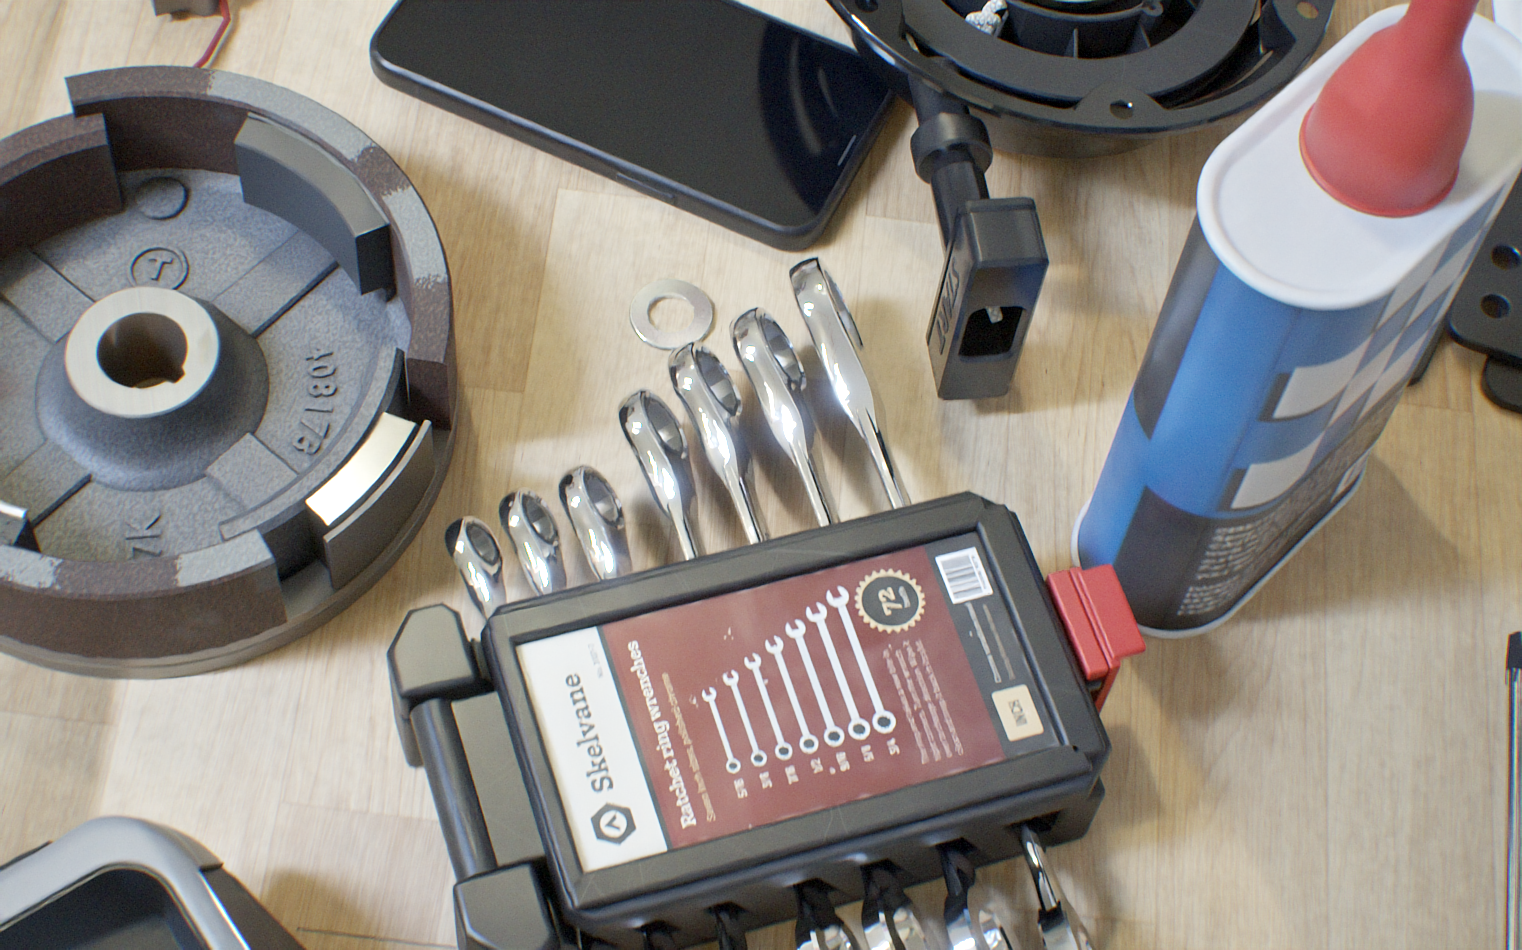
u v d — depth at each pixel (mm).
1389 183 568
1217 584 682
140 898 596
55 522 687
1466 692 702
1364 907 669
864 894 655
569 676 638
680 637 646
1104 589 659
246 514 658
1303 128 586
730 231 761
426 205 701
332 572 668
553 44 779
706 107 771
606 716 633
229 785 663
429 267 690
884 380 739
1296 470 639
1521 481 738
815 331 708
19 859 593
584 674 639
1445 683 703
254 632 668
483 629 644
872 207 769
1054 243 767
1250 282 563
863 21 728
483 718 635
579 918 609
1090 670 649
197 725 671
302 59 782
